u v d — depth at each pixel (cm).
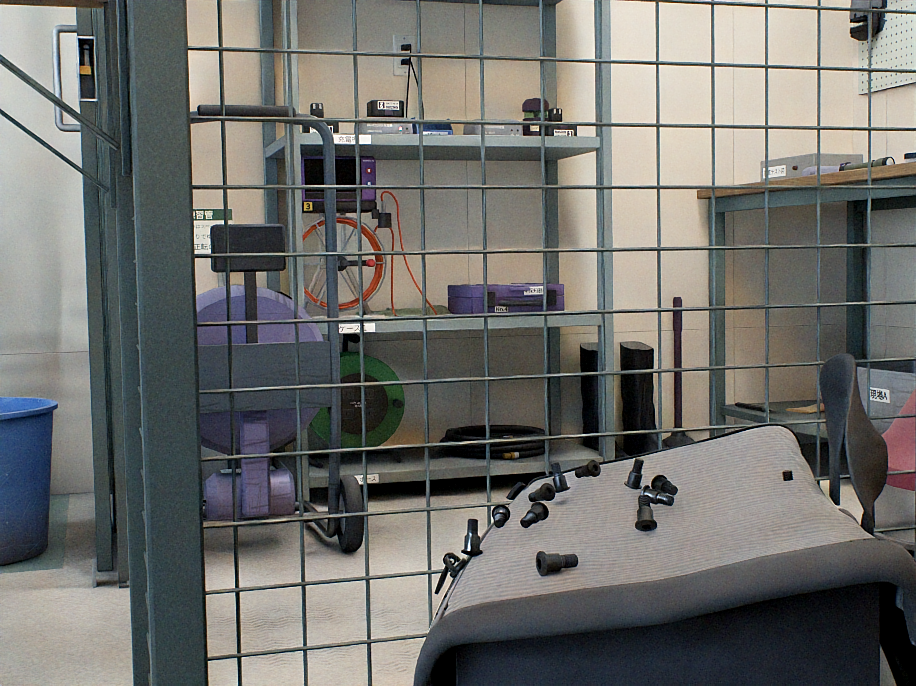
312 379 259.2
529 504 75.2
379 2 363.0
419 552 268.1
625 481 73.5
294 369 258.0
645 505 60.6
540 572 53.0
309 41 357.7
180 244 87.4
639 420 376.4
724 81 396.9
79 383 344.9
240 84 352.8
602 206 98.7
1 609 229.0
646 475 78.9
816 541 48.0
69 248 342.0
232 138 353.0
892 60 386.7
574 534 64.2
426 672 48.2
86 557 269.1
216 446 269.0
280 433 271.2
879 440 58.6
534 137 331.7
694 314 398.7
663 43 389.9
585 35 382.2
